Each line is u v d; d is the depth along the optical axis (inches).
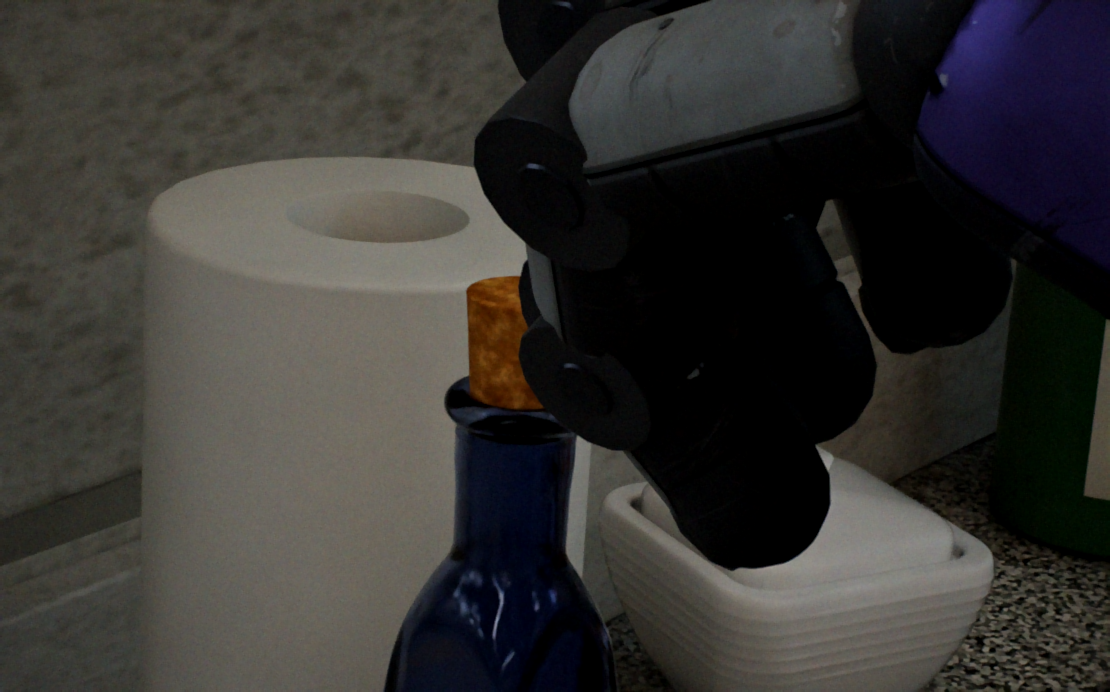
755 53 12.16
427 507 23.66
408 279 23.12
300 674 24.11
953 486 44.09
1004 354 46.00
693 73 12.49
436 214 25.51
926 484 44.11
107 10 29.28
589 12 14.57
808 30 11.90
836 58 11.79
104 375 30.59
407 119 33.63
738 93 12.26
